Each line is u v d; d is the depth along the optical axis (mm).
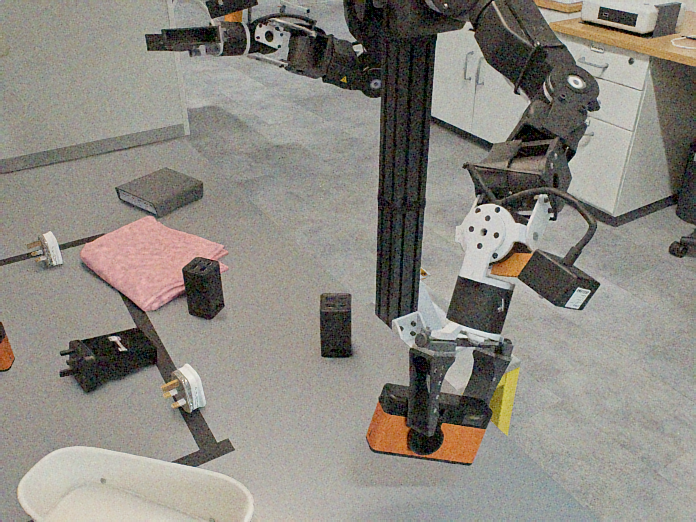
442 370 599
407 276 1224
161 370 872
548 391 1885
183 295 1020
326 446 761
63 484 665
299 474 726
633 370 1961
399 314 1272
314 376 862
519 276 592
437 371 593
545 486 713
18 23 2928
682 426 1770
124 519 646
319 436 774
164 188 1269
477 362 697
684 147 2706
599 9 2478
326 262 2479
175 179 1304
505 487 711
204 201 1295
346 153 3377
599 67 2452
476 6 811
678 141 2660
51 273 1074
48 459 647
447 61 3405
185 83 4403
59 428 785
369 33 1143
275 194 2972
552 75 723
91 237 1174
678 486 1602
